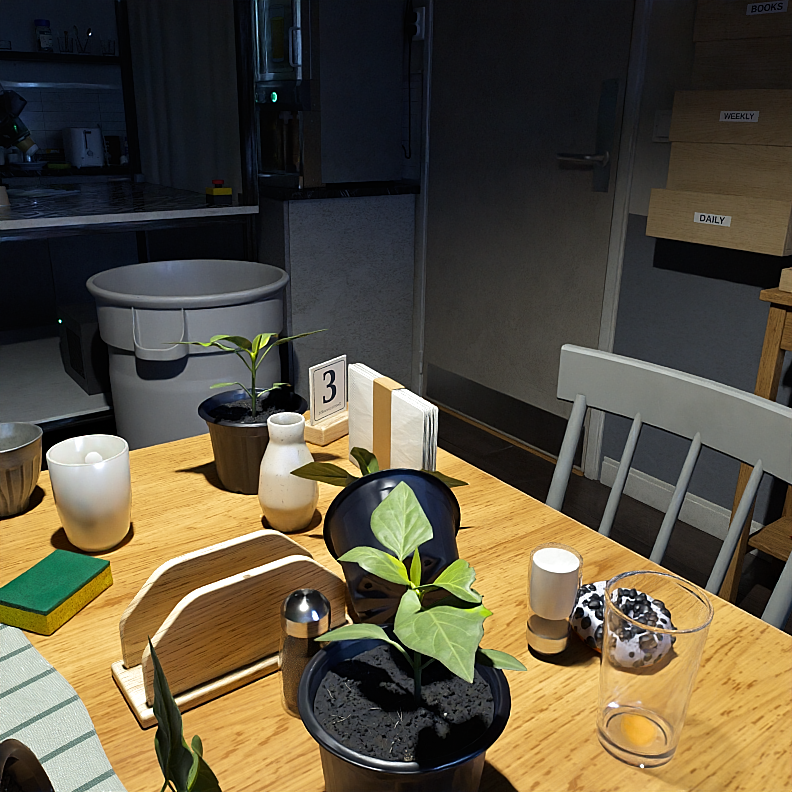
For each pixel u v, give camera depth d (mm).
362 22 2756
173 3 2864
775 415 801
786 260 1906
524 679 563
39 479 859
